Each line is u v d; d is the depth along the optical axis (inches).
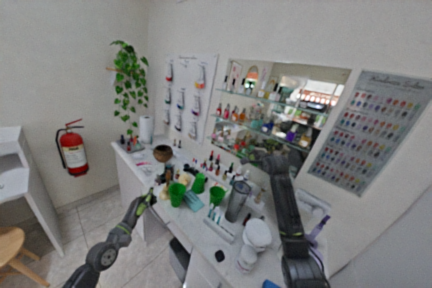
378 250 17.78
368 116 17.69
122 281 35.06
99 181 55.48
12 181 26.35
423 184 15.24
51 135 38.52
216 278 19.04
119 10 39.43
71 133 39.17
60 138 37.62
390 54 15.23
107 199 57.64
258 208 26.73
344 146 20.05
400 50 14.59
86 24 35.23
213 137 33.97
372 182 18.67
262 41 24.78
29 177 28.95
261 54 25.38
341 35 17.85
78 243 40.52
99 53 40.15
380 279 15.28
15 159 32.00
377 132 17.37
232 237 20.09
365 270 18.10
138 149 38.47
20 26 26.64
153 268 39.46
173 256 36.62
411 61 14.19
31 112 33.46
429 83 13.52
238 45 27.88
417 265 12.23
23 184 26.47
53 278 31.70
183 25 36.55
